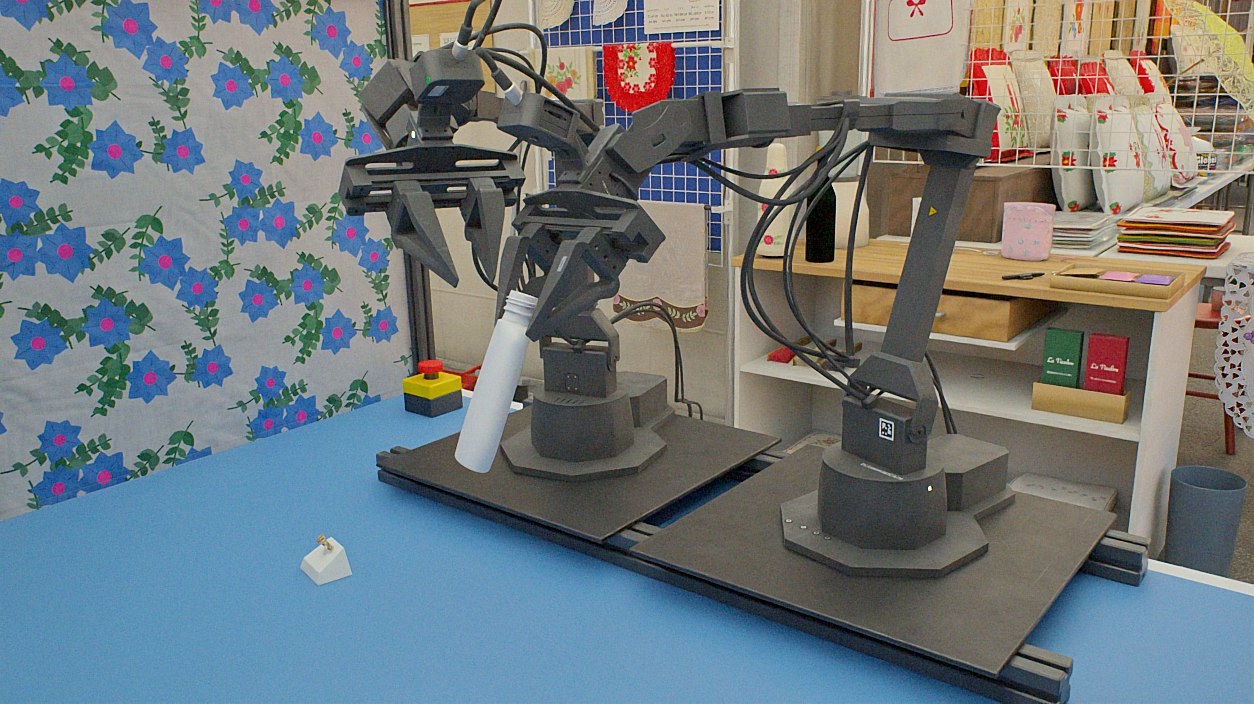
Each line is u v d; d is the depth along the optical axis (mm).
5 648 966
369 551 1149
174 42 1335
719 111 809
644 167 781
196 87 1368
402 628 984
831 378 1018
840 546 1012
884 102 923
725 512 1119
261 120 1450
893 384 1007
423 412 1612
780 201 874
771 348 3069
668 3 3324
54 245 1256
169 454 1416
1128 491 2794
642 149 780
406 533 1193
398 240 804
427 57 753
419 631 978
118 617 1018
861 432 1040
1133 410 2468
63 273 1269
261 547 1165
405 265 1690
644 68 3337
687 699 861
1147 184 3692
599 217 773
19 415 1254
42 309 1256
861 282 2741
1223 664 893
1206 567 2441
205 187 1399
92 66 1259
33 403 1264
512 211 4066
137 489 1344
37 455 1277
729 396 3526
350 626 990
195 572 1109
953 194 984
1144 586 1030
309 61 1496
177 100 1350
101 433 1337
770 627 970
